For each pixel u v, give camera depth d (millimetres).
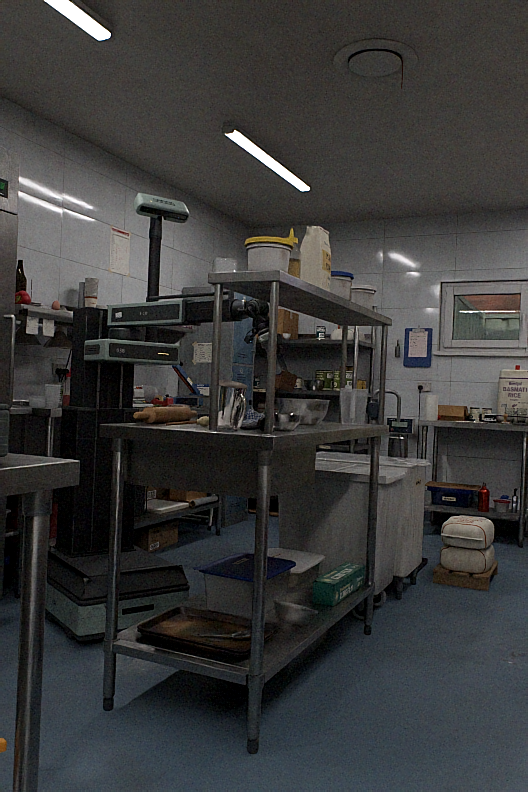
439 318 5613
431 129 3850
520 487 4865
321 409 2637
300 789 1774
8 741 1950
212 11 2743
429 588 3707
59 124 4009
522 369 5334
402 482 3461
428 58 3048
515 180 4672
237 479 2024
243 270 6217
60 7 2650
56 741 1961
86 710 2155
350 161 4432
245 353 5304
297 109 3655
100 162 4385
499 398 5234
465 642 2903
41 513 1062
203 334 5211
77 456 2977
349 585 2756
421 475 3679
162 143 4249
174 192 5160
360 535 3096
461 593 3637
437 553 4556
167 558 4118
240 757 1917
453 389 5556
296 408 2614
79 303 4150
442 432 5588
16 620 2940
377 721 2163
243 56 3101
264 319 2452
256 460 1999
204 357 5202
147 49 3074
